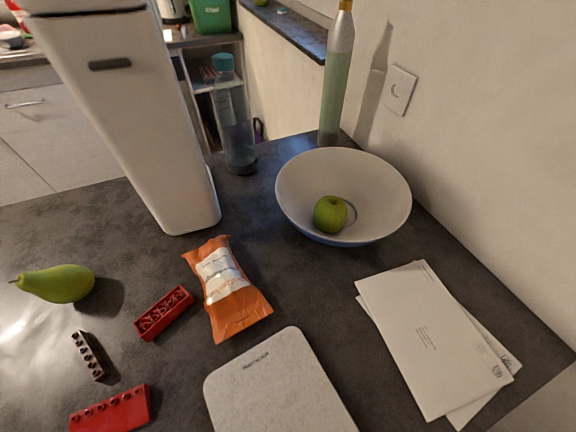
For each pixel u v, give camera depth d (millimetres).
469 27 412
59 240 544
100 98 315
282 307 460
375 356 412
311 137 807
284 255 530
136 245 540
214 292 434
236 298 432
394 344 417
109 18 266
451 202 550
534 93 364
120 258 519
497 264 499
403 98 567
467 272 512
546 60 342
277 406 354
